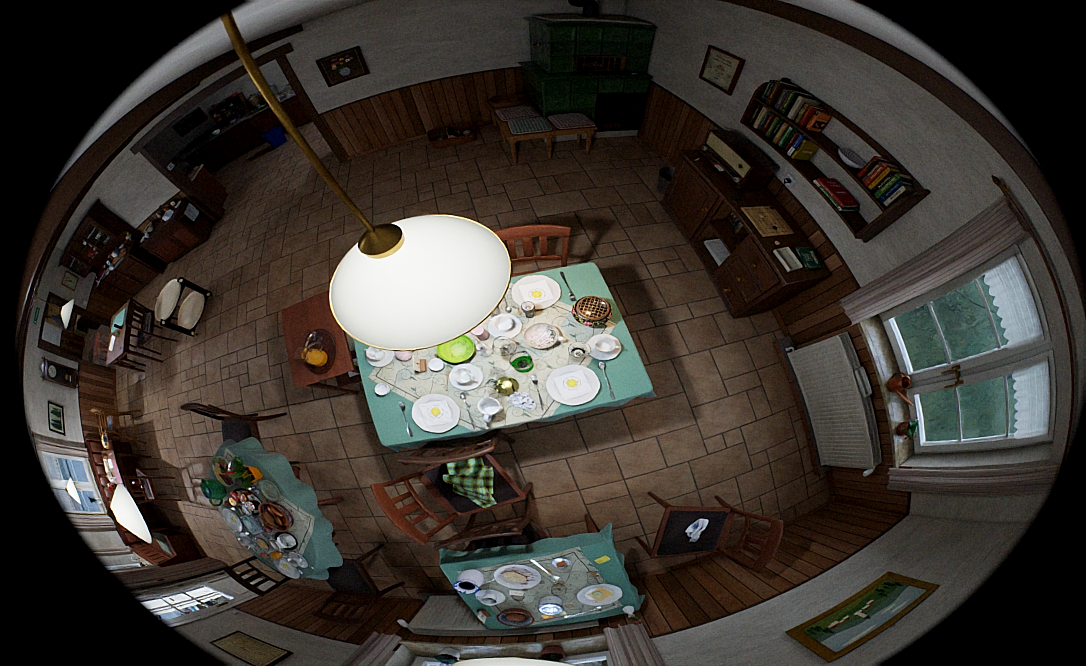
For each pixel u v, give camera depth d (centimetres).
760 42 85.1
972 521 43.7
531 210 277.7
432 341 69.7
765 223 179.9
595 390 158.3
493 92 266.3
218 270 271.3
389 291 62.2
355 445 221.7
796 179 160.5
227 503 128.5
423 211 279.9
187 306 245.7
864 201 119.4
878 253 128.0
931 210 78.2
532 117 257.7
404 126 286.9
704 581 151.0
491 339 167.4
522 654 98.9
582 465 219.2
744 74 125.9
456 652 94.4
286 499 139.5
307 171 310.9
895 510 120.7
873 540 104.5
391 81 208.4
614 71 210.5
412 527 130.9
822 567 107.5
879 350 152.5
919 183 75.7
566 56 184.3
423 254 61.8
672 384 234.8
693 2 79.7
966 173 42.8
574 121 253.9
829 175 132.6
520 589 127.8
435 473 174.1
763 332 245.4
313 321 176.3
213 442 215.3
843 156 100.8
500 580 128.4
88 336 253.0
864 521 134.8
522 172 292.6
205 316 254.5
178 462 203.4
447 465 175.4
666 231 271.4
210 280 268.0
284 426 224.2
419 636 111.3
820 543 138.9
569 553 135.5
